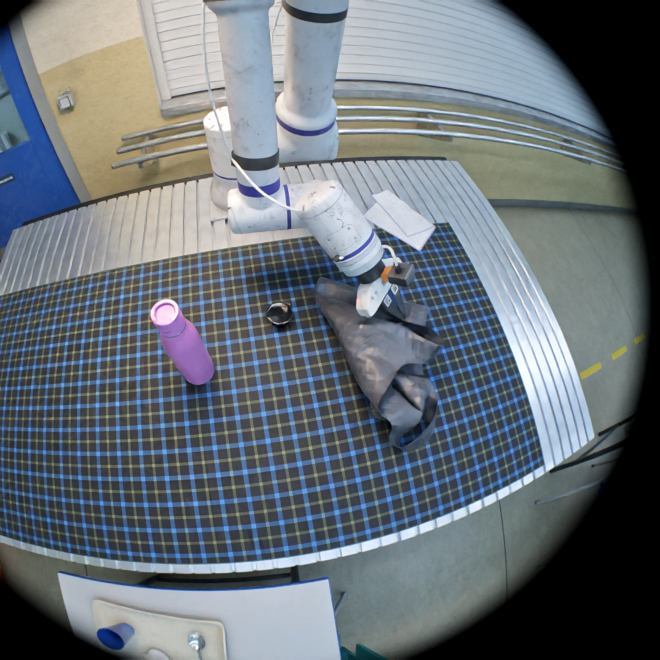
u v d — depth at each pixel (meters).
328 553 0.557
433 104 1.482
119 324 0.866
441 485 0.607
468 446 0.645
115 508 0.617
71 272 0.976
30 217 1.746
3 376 0.793
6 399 0.755
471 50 1.221
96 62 1.090
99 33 0.968
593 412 1.296
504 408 0.678
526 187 2.026
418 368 0.740
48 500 0.613
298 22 0.471
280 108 0.776
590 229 2.087
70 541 0.561
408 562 1.102
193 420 0.728
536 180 1.957
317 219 0.604
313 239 0.977
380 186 1.100
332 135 0.849
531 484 1.183
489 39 1.127
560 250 1.958
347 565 1.135
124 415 0.737
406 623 0.909
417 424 0.689
